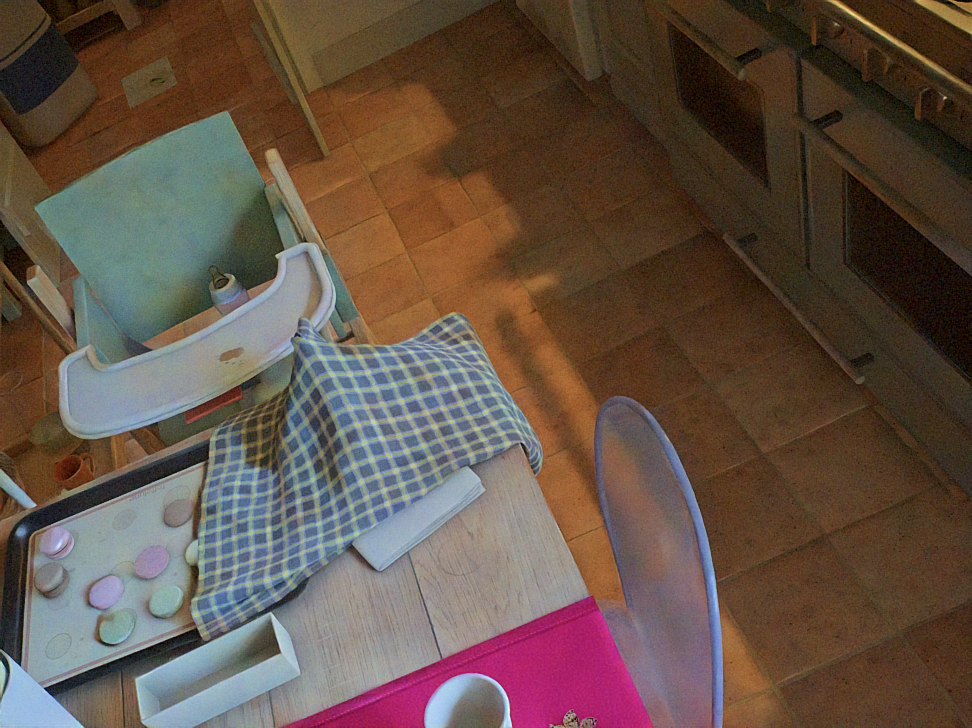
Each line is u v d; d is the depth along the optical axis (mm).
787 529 1876
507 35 3316
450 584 1119
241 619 1155
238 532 1250
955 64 1261
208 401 1449
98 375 1534
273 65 3059
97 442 2228
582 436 2175
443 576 1129
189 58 4038
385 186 3013
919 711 1603
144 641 1210
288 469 1281
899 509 1825
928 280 1727
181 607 1223
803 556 1832
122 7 4356
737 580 1849
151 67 4100
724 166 2063
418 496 1192
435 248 2750
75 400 1514
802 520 1877
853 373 1773
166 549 1293
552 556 1096
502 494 1172
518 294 2522
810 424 2000
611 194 2640
